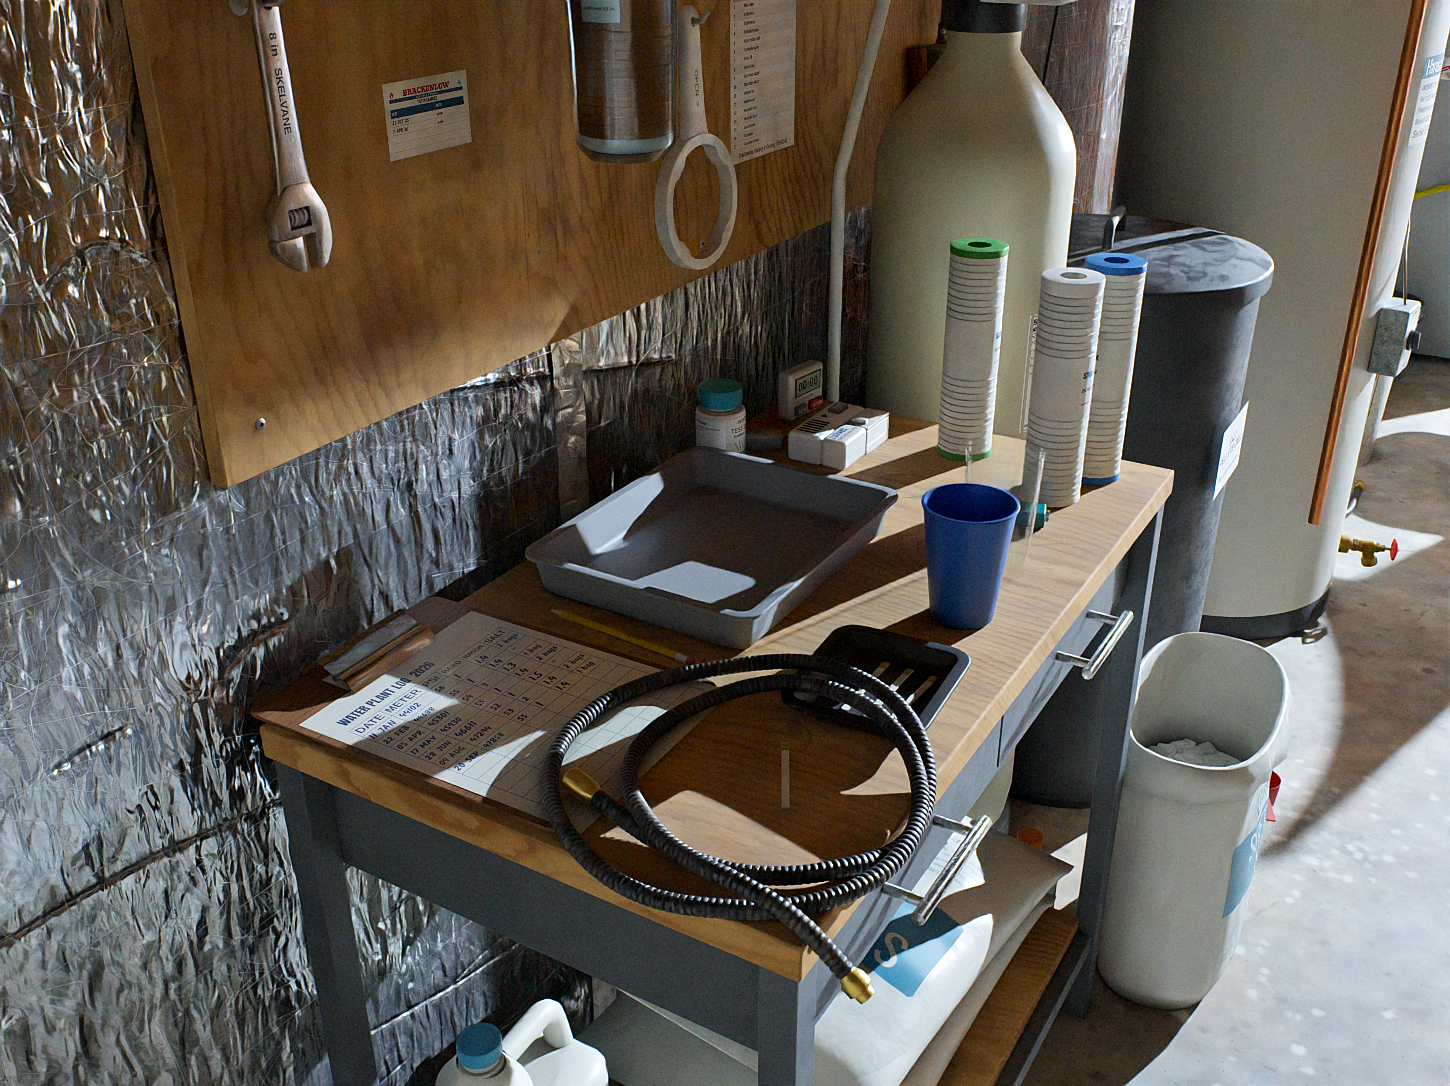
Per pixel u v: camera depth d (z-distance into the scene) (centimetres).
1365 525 332.6
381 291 114.4
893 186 171.6
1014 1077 163.9
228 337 102.0
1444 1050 186.6
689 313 160.6
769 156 164.4
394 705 114.0
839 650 120.4
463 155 119.1
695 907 91.0
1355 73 234.2
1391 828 229.2
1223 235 215.3
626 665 119.5
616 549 139.6
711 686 116.4
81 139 90.5
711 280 163.4
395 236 114.3
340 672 116.4
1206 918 183.0
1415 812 233.0
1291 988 197.0
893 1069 142.5
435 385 122.7
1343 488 277.3
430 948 144.4
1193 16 240.8
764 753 108.3
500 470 136.5
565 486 146.6
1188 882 180.3
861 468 158.6
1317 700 263.9
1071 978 179.6
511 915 109.8
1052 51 246.2
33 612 95.3
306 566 117.0
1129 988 191.4
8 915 98.8
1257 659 200.5
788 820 100.7
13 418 90.9
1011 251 169.2
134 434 99.1
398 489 124.3
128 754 105.2
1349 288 252.5
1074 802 232.8
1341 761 246.2
